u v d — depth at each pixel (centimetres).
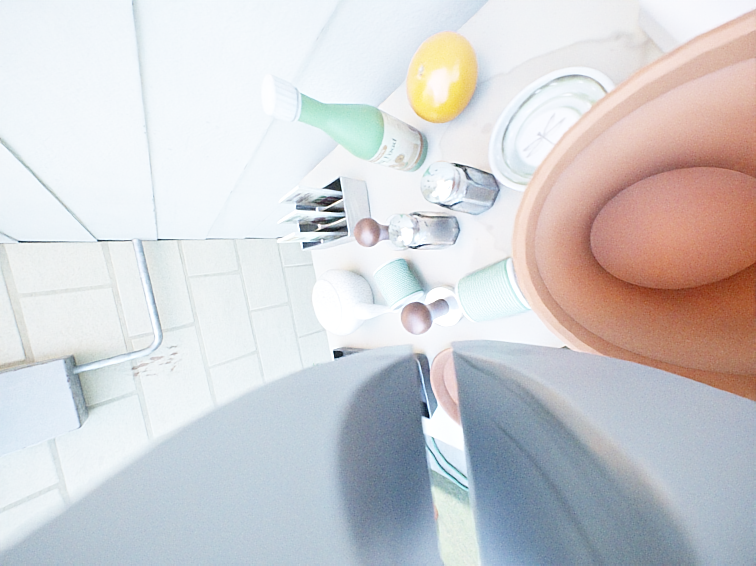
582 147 12.4
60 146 36.2
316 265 57.9
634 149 13.6
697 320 13.7
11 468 65.9
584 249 19.5
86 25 21.9
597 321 13.9
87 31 22.3
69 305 75.2
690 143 13.7
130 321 84.1
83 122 32.5
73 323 75.4
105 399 78.6
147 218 68.5
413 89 24.0
